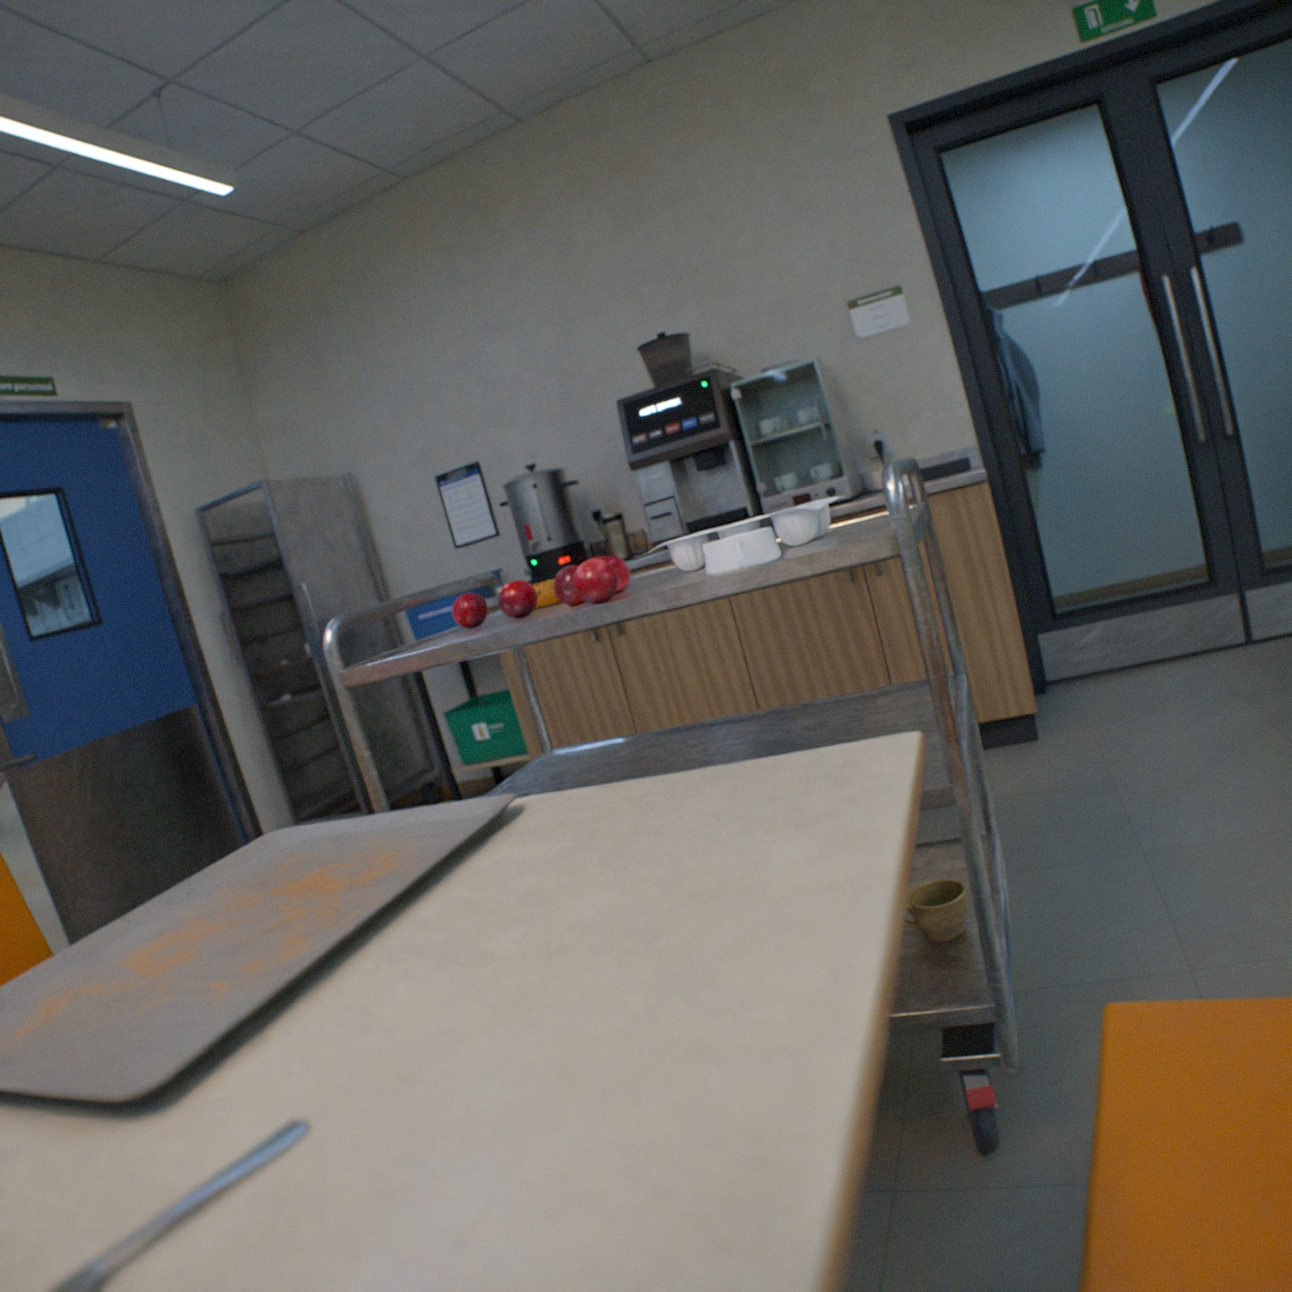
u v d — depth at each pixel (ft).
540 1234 1.057
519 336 12.241
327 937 2.288
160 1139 1.483
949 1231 3.551
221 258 12.916
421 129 10.940
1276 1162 1.763
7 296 10.193
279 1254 1.117
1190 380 9.643
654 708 10.542
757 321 11.116
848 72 10.030
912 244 10.271
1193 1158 1.853
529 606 5.001
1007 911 5.037
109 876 10.368
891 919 1.655
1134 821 6.806
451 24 8.790
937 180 10.284
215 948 2.412
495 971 1.882
